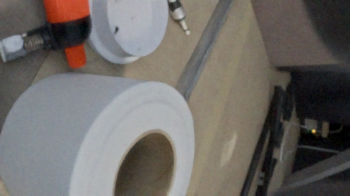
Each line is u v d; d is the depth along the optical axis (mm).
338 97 1297
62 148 164
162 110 220
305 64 858
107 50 291
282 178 1596
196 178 541
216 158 615
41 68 236
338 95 1281
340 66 857
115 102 176
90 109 173
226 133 644
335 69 914
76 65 237
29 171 177
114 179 182
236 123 694
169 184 249
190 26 444
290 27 728
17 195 198
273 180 1320
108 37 271
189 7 434
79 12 210
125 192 259
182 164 260
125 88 187
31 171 176
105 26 263
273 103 916
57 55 249
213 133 579
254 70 767
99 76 229
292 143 1721
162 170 256
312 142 1990
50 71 245
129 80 208
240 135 737
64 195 155
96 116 166
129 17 313
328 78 1195
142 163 269
